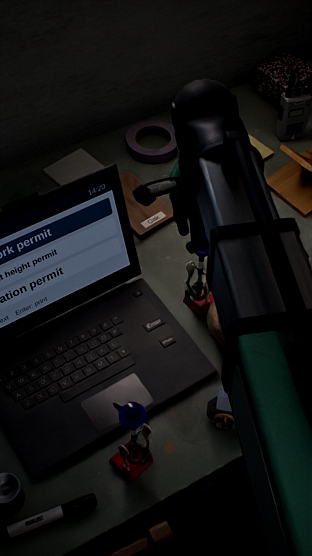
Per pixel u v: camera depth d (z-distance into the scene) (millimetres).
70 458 1013
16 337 1155
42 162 1422
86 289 1161
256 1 1489
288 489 458
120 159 1428
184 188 862
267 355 523
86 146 1453
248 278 579
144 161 1416
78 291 1154
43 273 1100
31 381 1085
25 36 1263
